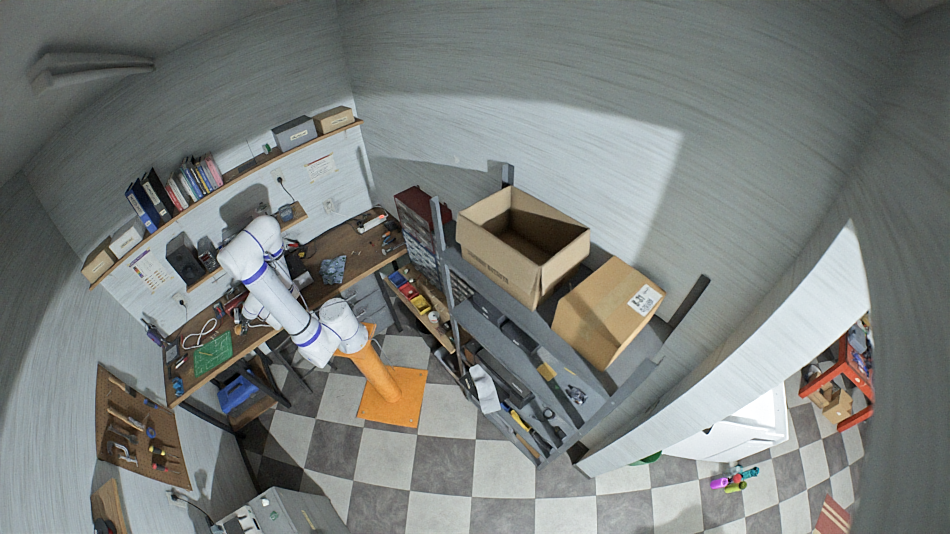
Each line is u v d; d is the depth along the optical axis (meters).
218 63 1.041
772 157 0.434
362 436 2.103
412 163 1.665
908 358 0.080
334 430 2.119
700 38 0.407
